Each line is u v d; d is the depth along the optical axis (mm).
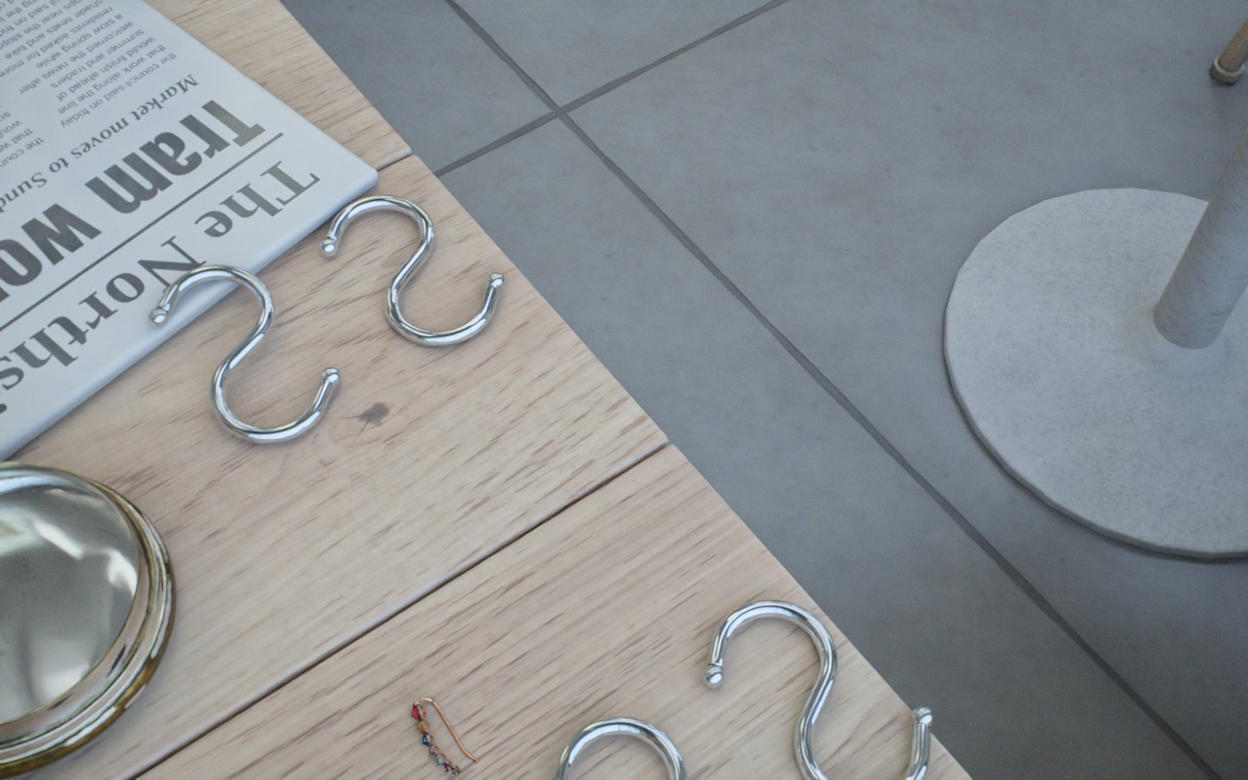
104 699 391
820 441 1342
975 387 1364
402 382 469
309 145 517
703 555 437
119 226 494
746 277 1450
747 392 1370
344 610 423
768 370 1386
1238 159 1181
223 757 397
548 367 474
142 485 445
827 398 1369
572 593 428
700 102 1587
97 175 506
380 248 501
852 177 1531
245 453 452
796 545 1279
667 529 441
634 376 1377
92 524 434
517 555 435
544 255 1458
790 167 1536
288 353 475
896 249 1476
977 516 1301
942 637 1233
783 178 1527
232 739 400
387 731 403
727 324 1415
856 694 413
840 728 407
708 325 1414
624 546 438
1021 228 1478
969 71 1627
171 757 397
